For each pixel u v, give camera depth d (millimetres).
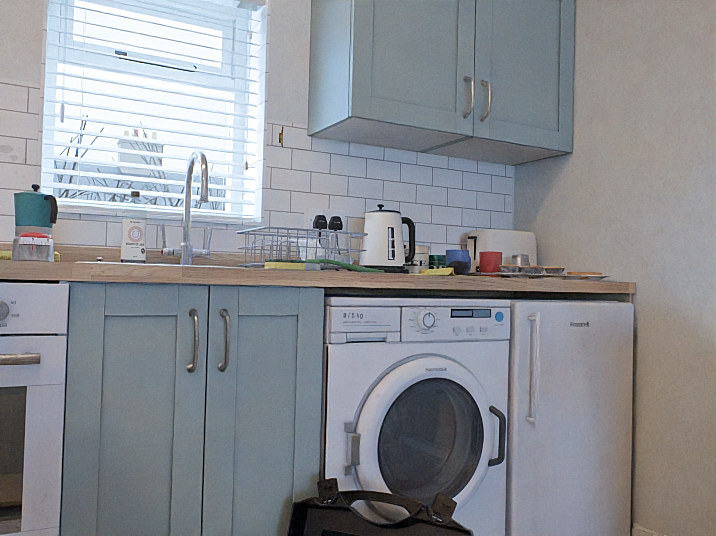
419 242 2508
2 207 1824
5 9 1834
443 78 2174
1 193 1824
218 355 1510
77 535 1360
